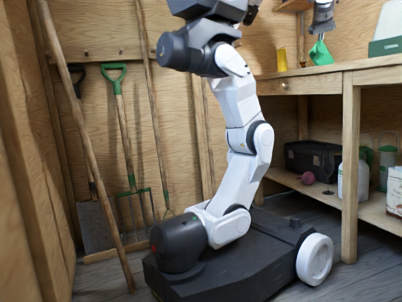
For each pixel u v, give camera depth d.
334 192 1.460
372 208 1.249
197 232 1.011
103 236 1.513
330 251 1.165
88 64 1.508
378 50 1.040
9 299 0.558
